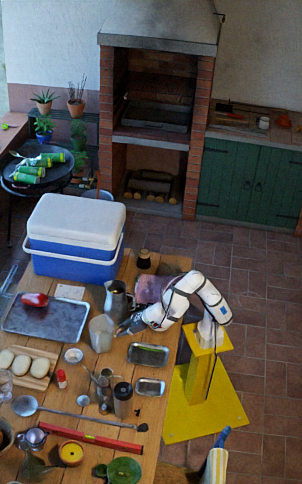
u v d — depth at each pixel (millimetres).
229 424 2944
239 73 4126
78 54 4248
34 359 2321
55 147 3720
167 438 2857
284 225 4307
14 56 4341
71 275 2727
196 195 4264
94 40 4142
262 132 3870
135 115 4226
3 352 2321
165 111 4316
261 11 3744
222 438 1980
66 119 4383
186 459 2772
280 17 3745
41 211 2633
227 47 3996
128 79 4260
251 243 4263
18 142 4461
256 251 4187
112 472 1925
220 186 4171
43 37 4185
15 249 4048
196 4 3335
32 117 4697
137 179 4517
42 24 4106
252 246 4234
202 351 2611
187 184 4209
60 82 4451
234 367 3287
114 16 3428
